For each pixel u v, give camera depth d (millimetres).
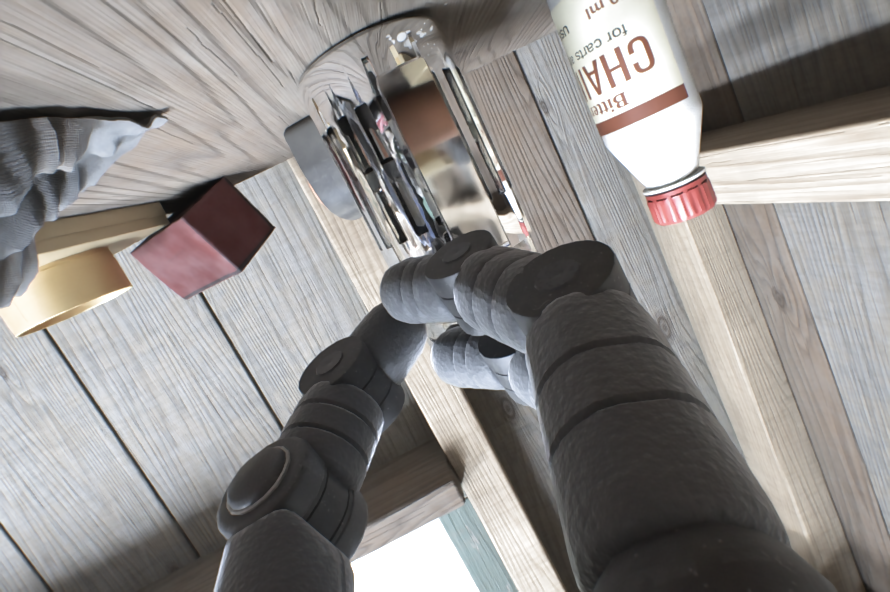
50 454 524
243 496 115
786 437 549
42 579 545
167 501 546
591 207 557
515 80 527
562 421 70
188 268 352
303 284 531
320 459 126
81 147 161
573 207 555
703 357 600
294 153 302
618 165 554
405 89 177
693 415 63
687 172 285
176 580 538
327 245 528
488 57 387
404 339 163
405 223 222
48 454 524
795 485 559
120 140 187
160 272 363
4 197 137
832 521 572
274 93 231
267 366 539
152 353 522
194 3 132
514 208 234
